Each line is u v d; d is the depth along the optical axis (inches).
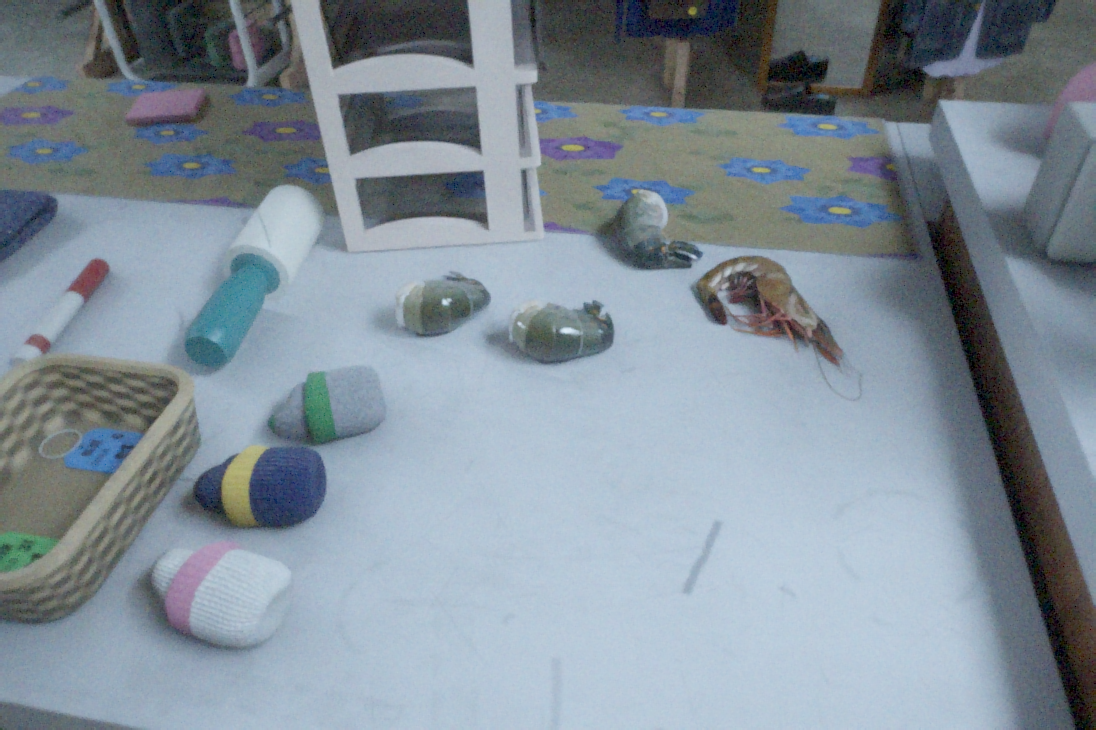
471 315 24.92
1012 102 116.37
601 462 20.85
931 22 102.72
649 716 15.76
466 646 17.01
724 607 17.54
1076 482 17.15
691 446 21.19
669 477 20.40
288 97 39.64
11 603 16.74
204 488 18.93
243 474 18.73
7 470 20.71
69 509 19.85
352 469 20.91
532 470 20.71
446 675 16.53
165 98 39.01
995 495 19.67
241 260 25.63
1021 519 19.64
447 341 24.83
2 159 35.28
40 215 30.85
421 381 23.45
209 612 16.32
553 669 16.56
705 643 16.90
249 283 24.73
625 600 17.74
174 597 16.49
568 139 35.20
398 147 26.47
